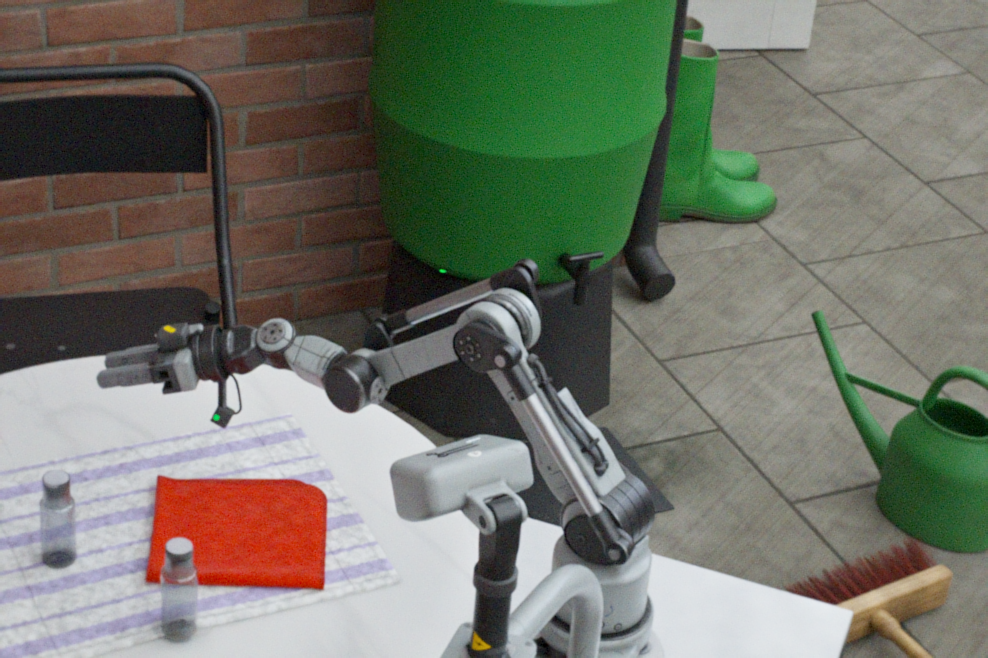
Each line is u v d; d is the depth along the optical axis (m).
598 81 3.196
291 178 3.668
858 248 4.236
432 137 3.256
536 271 1.902
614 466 1.896
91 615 1.982
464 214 3.317
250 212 3.664
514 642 1.591
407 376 1.997
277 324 2.062
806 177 4.492
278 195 3.671
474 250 3.355
